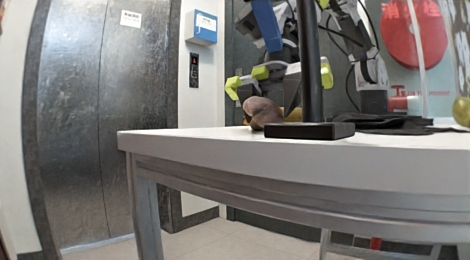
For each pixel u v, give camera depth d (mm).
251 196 217
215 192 241
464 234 94
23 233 843
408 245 1035
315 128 172
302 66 200
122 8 1449
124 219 1508
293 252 1349
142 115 1634
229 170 214
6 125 819
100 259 1146
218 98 1946
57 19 1103
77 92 1269
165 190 1608
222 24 1897
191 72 1758
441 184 105
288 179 176
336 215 162
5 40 760
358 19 527
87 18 1263
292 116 449
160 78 1601
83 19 1243
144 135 311
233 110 1851
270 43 370
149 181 375
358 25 521
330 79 329
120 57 1481
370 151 137
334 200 162
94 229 1329
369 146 137
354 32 541
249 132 300
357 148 142
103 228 1381
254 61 1710
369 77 583
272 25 349
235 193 227
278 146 181
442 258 869
